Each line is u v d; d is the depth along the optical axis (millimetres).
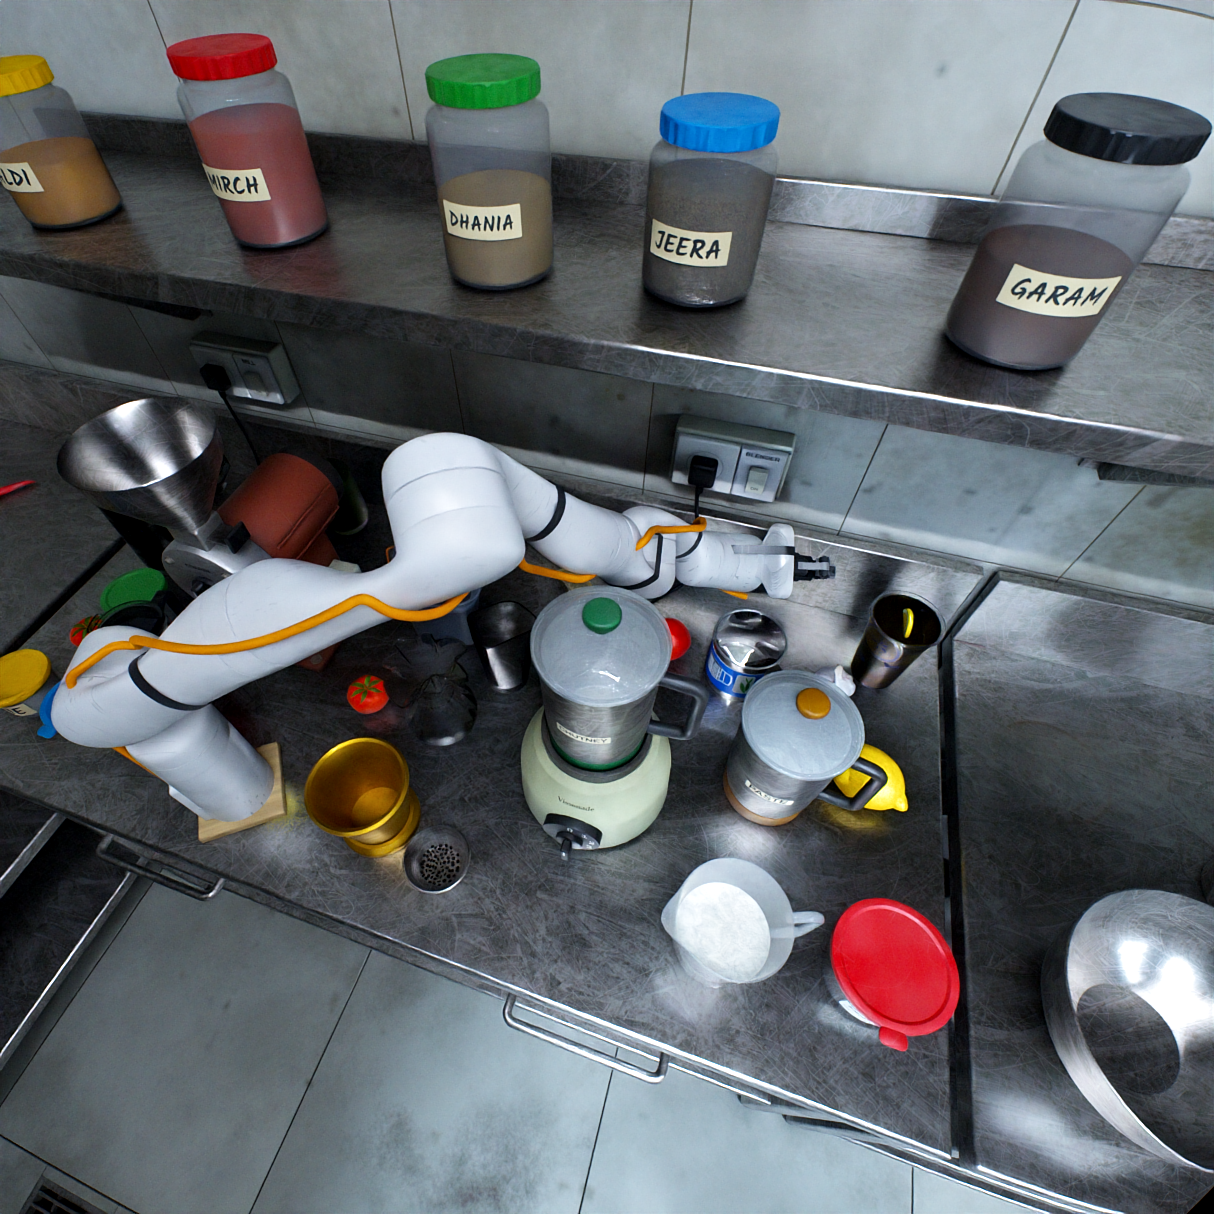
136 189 746
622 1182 1233
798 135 603
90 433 706
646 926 757
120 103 795
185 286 607
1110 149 375
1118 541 815
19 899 1393
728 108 468
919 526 897
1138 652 904
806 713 668
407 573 441
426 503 434
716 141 450
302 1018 1412
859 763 710
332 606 461
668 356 504
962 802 841
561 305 551
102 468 718
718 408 858
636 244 623
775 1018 696
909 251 605
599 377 881
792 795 728
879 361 488
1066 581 887
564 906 773
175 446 761
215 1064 1363
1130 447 442
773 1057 674
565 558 595
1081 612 882
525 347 540
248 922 1536
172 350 1113
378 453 1102
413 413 1045
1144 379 468
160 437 754
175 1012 1423
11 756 909
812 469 883
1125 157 374
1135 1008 693
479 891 785
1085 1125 633
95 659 562
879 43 537
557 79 630
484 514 436
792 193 629
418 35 639
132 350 1147
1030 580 883
